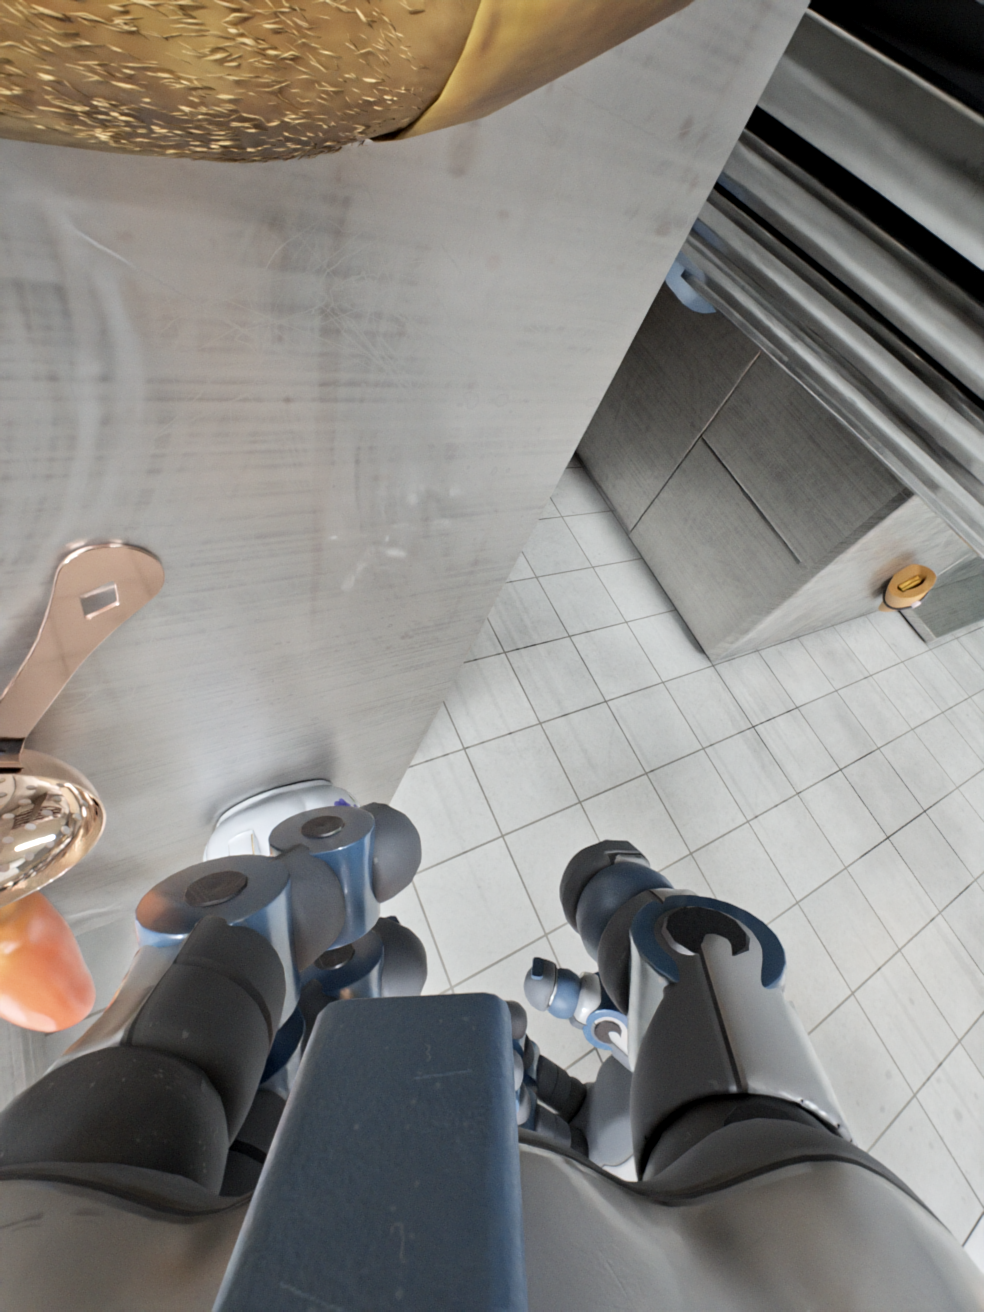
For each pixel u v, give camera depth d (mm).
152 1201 50
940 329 191
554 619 746
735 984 88
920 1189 530
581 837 599
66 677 143
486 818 575
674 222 115
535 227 104
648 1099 77
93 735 184
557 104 89
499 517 177
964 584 1134
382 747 320
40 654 134
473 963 502
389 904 504
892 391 243
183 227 82
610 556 850
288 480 129
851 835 725
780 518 654
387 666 233
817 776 758
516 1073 295
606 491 891
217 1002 73
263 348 101
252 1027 75
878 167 173
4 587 121
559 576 791
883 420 268
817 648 902
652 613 816
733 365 662
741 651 802
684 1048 79
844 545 600
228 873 98
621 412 827
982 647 1074
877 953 647
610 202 106
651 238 116
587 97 89
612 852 133
